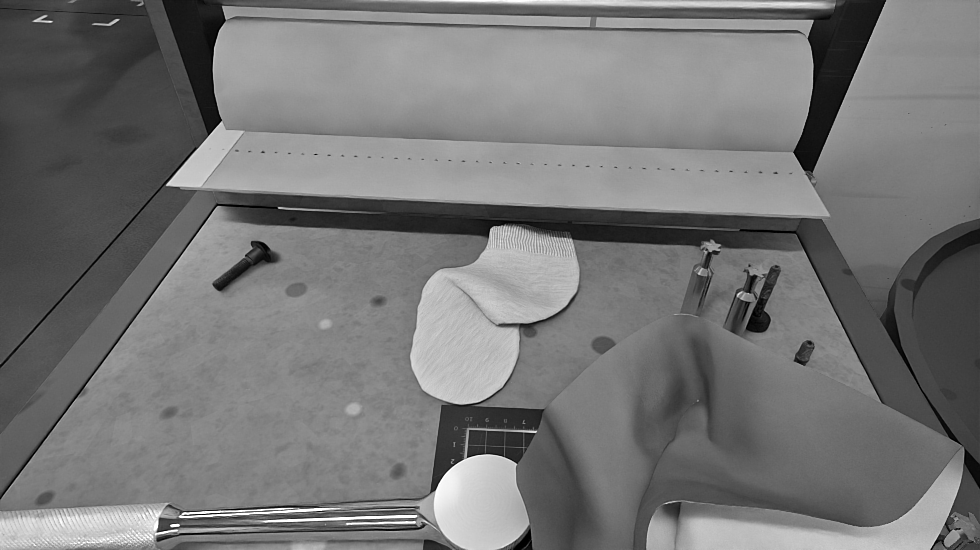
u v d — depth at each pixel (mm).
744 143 452
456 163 446
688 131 448
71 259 1863
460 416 336
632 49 444
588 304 406
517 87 445
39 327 1651
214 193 487
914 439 228
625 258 442
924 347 496
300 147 464
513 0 443
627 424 302
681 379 327
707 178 429
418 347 374
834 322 393
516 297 393
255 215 483
